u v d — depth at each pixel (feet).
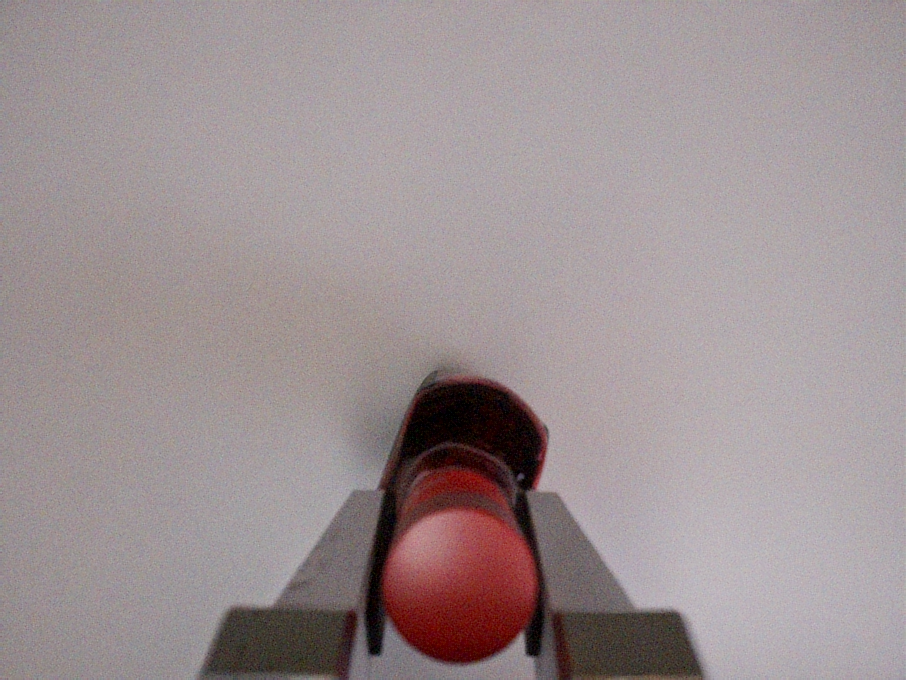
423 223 0.845
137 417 0.822
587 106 0.860
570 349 0.830
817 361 0.829
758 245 0.843
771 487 0.814
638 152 0.854
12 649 0.795
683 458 0.818
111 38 0.869
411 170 0.852
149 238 0.843
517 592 0.241
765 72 0.865
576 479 0.815
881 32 0.871
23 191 0.849
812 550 0.807
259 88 0.862
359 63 0.866
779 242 0.843
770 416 0.823
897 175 0.852
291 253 0.841
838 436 0.820
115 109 0.859
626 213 0.847
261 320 0.833
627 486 0.814
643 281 0.838
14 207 0.847
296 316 0.834
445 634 0.239
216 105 0.860
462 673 0.793
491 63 0.866
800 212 0.847
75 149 0.854
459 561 0.242
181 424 0.821
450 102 0.861
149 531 0.809
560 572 0.290
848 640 0.797
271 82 0.863
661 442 0.819
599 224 0.845
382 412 0.823
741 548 0.807
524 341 0.831
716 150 0.855
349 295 0.836
